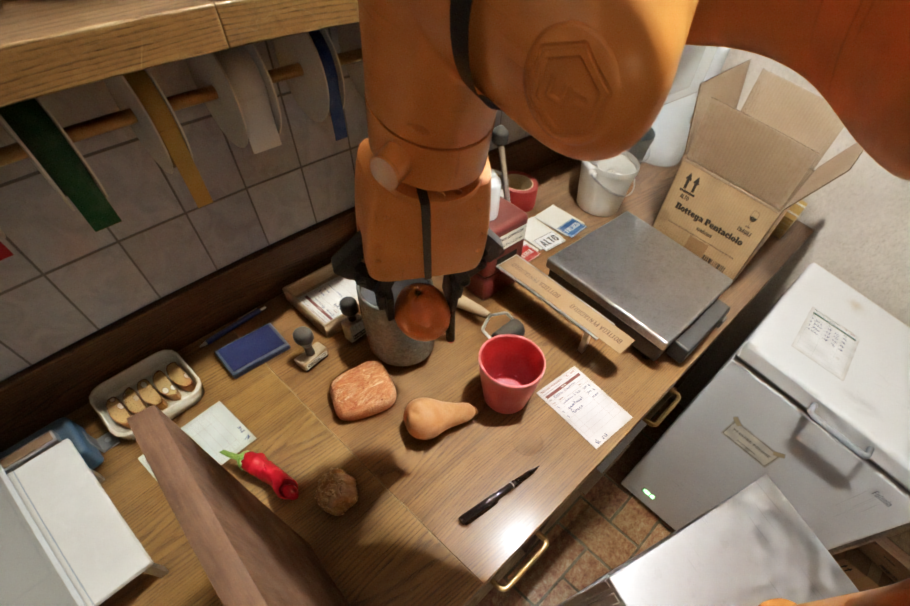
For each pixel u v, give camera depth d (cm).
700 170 79.8
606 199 93.7
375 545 57.2
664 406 191.2
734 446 114.0
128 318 57.6
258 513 35.7
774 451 105.3
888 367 95.6
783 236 107.8
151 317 59.6
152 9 25.4
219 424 61.8
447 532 59.4
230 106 38.3
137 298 57.1
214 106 40.6
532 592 146.7
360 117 63.4
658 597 59.2
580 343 75.9
